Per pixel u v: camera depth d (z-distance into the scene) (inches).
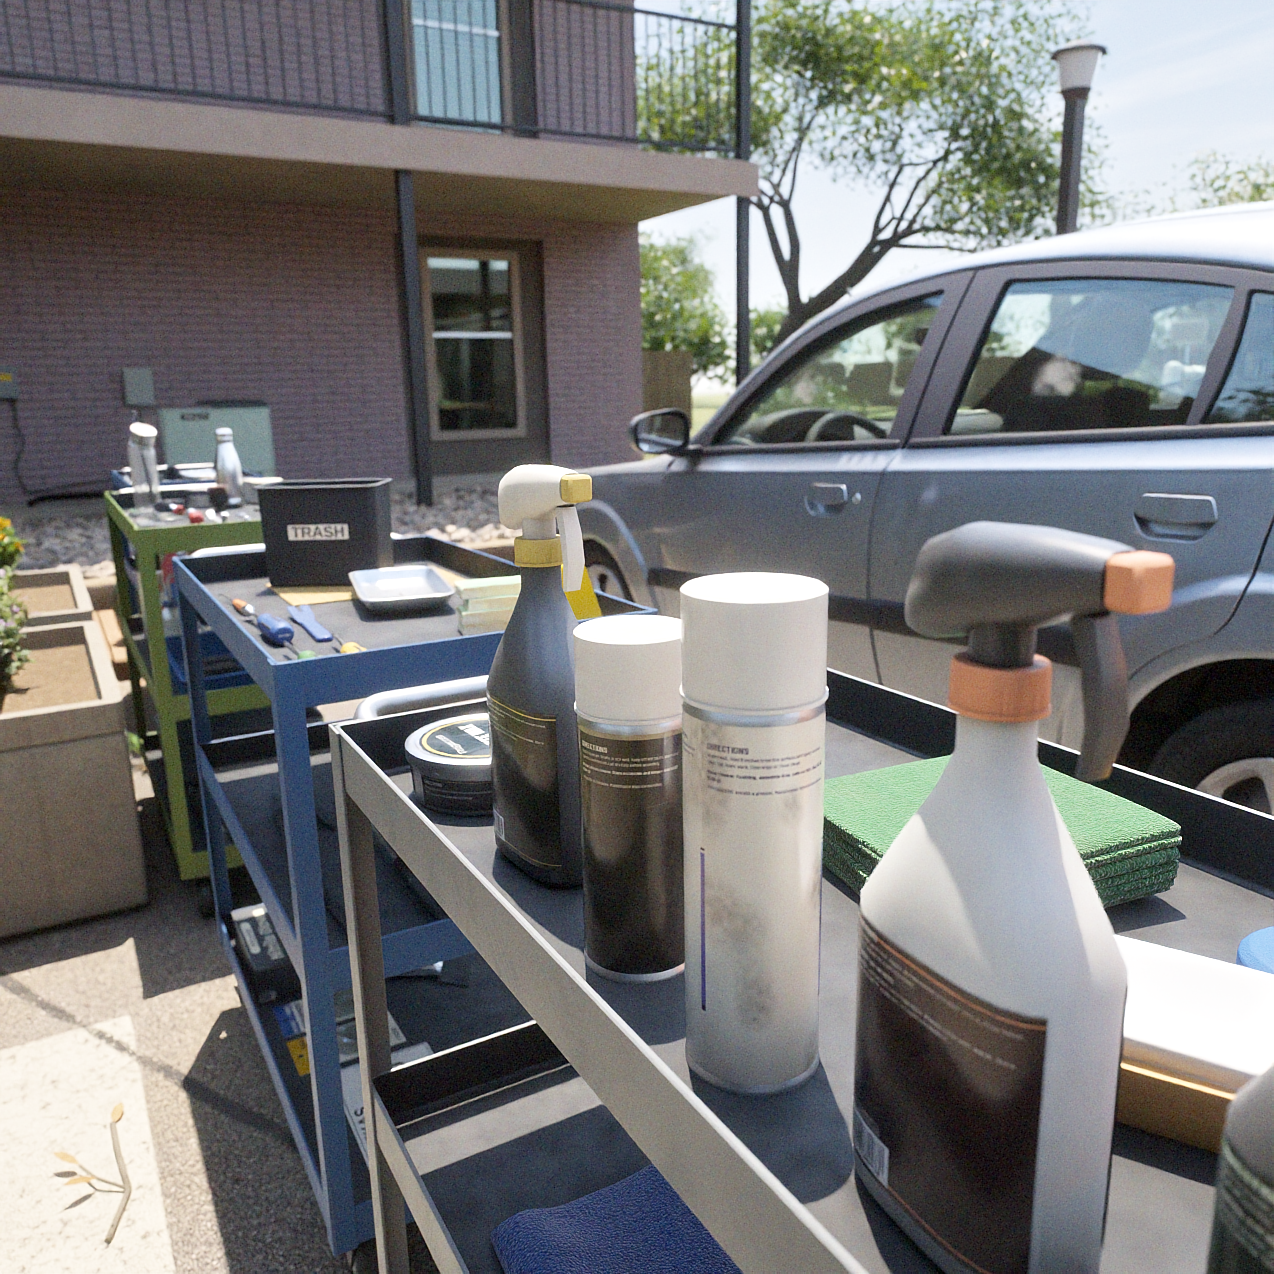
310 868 45.12
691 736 18.31
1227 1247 11.11
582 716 22.01
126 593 116.02
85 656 113.34
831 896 26.54
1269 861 26.08
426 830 26.77
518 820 27.50
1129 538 77.20
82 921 91.76
